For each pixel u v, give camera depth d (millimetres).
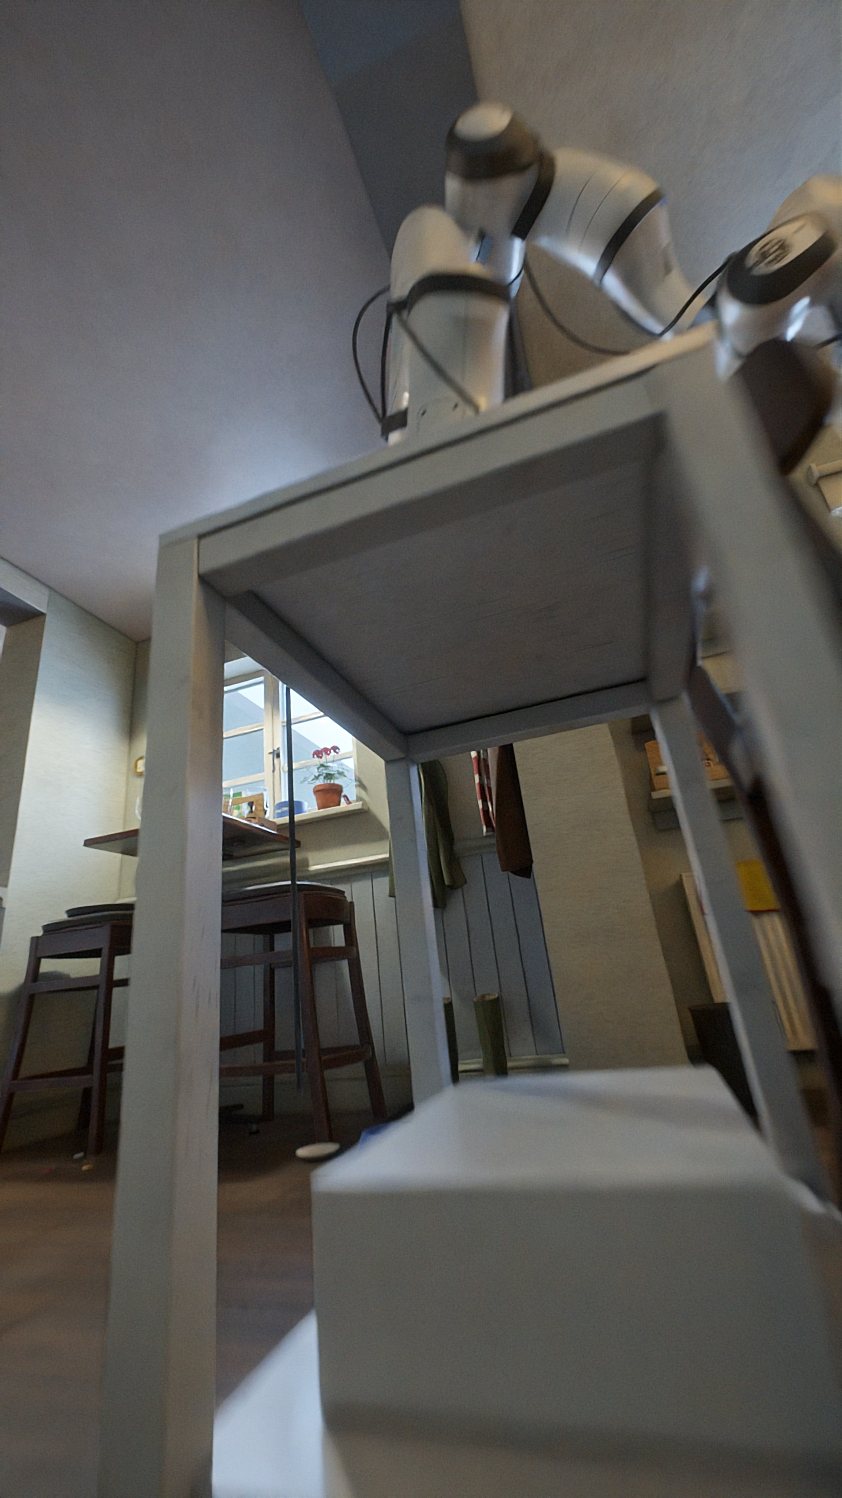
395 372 759
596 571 525
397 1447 280
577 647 647
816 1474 242
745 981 604
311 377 2065
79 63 1333
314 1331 383
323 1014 2409
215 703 414
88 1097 2460
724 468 312
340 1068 2325
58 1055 2463
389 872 2383
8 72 1335
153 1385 269
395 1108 2193
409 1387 296
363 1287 316
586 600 565
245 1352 771
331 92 1416
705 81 1537
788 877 725
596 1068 1649
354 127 1441
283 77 1385
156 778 378
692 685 834
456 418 627
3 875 2442
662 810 2206
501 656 649
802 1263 262
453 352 623
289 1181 1465
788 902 716
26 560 2745
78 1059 2544
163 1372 269
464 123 735
